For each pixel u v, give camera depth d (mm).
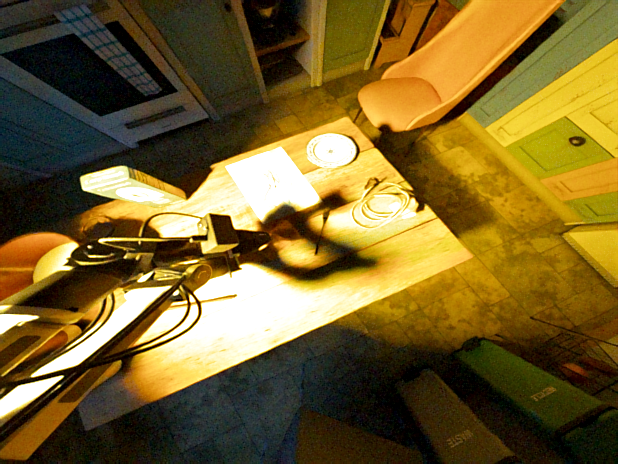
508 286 1139
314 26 1059
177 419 1000
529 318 1099
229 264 260
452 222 1227
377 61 1438
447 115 1405
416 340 1077
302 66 1386
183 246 228
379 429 986
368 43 1282
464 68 772
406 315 1108
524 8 569
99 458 966
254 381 1036
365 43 1278
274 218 447
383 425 990
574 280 1144
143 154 1347
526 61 934
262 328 395
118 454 969
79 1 661
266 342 389
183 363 382
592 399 644
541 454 720
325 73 1396
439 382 918
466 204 1253
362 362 1054
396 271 419
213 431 988
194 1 787
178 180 470
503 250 1185
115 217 450
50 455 969
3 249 324
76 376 124
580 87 851
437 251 428
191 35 890
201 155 1342
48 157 1169
